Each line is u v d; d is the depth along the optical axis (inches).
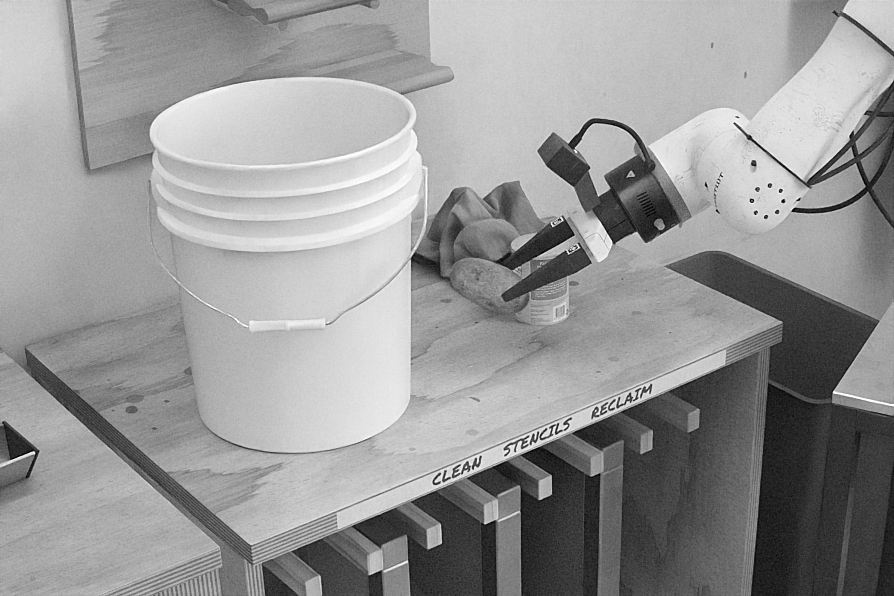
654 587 101.02
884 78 72.47
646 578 101.43
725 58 112.31
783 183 73.47
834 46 72.67
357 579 95.30
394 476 73.89
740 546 93.04
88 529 62.81
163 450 76.47
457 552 84.91
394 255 74.04
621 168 79.81
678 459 95.43
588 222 80.11
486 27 98.78
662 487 97.45
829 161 73.13
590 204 79.96
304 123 79.87
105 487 65.54
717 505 93.70
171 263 91.20
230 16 87.09
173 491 74.73
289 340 72.87
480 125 101.19
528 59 101.65
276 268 71.14
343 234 70.86
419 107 97.87
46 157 84.18
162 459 75.75
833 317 107.51
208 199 70.40
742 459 90.74
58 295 87.49
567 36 102.92
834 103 72.55
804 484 98.84
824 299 107.82
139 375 83.17
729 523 93.27
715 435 92.07
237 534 70.14
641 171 78.99
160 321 88.61
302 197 69.67
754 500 91.59
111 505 64.33
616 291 90.07
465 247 91.53
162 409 79.97
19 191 83.90
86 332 87.72
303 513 71.39
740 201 73.80
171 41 85.47
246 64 88.77
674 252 115.95
